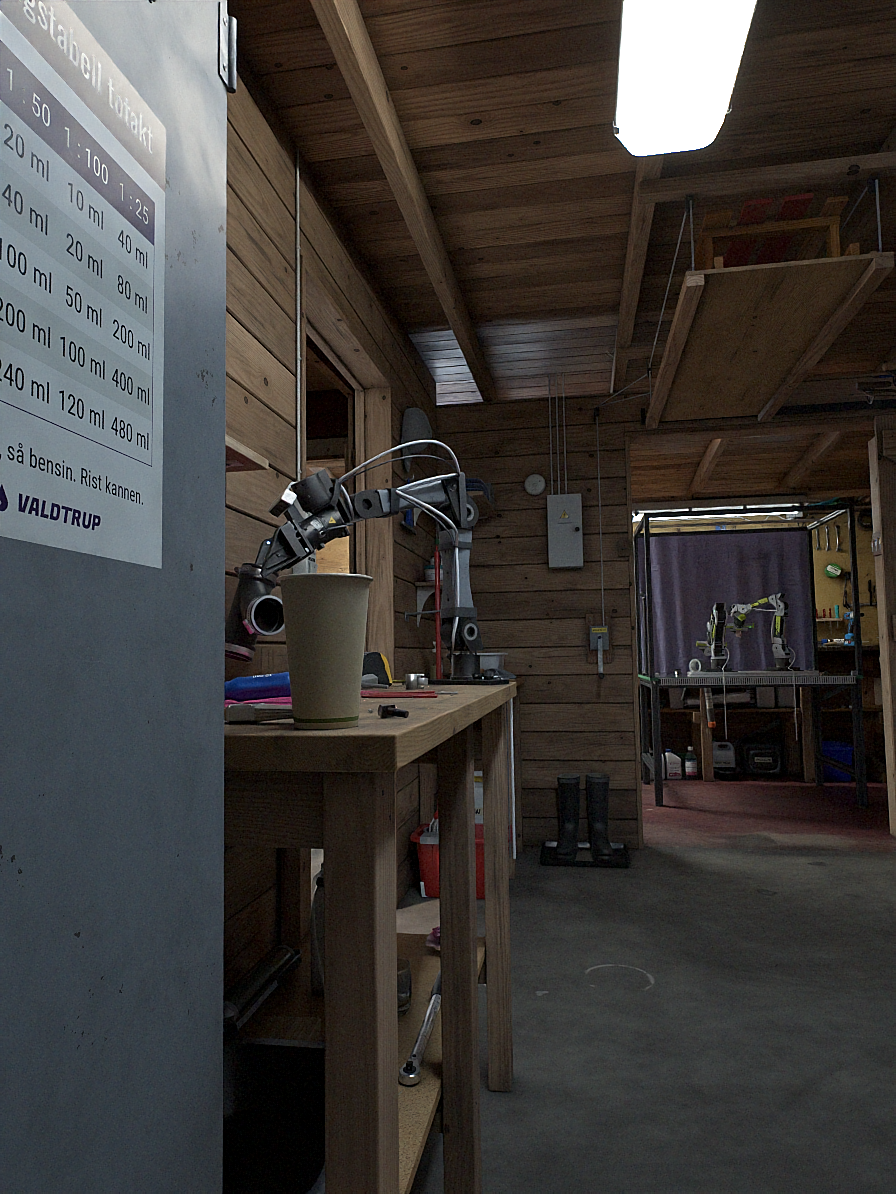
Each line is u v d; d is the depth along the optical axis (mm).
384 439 3017
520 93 1884
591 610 3830
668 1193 1350
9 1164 355
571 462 3896
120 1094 439
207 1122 537
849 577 5969
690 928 2642
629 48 1400
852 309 2165
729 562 5615
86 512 423
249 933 1646
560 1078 1721
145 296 488
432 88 1859
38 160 393
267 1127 1059
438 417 4033
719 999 2099
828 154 2159
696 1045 1856
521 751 3842
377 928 660
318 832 684
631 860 3520
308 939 1772
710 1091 1661
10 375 369
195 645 539
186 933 516
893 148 2047
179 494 523
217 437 581
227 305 1626
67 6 419
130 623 462
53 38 407
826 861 3451
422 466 3641
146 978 468
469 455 3991
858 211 2308
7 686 362
